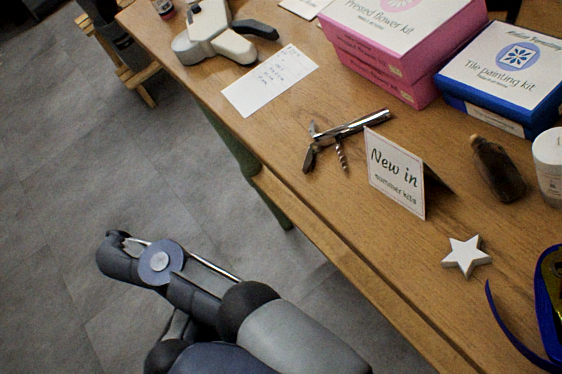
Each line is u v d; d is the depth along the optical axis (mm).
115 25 2549
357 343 1688
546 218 761
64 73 3279
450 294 747
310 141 1004
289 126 1045
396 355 1625
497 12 1027
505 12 1020
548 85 817
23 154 2932
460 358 1282
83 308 2158
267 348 194
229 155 2370
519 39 890
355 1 1013
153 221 2300
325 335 198
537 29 968
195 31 1267
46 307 2231
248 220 2123
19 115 3180
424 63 913
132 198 2428
